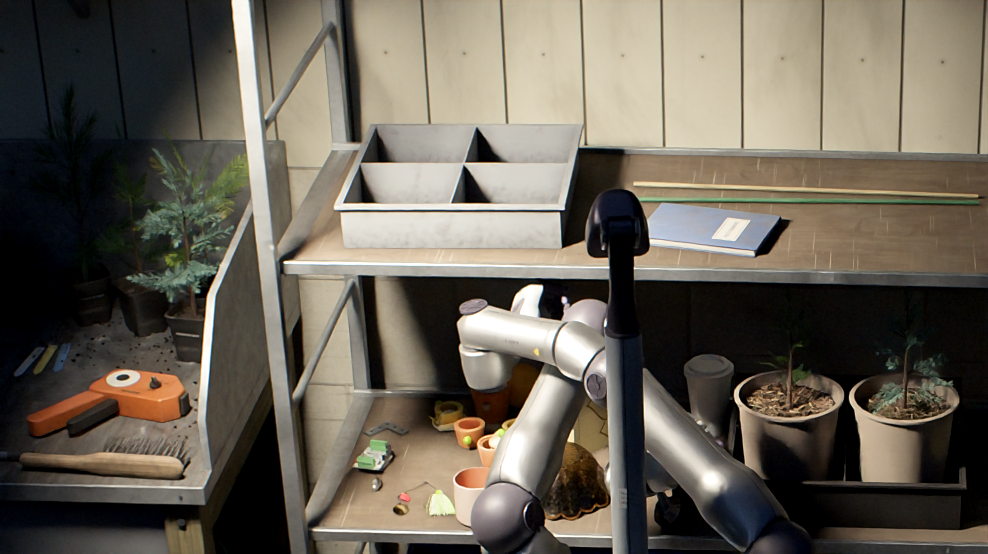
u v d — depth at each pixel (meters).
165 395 4.135
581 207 4.117
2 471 3.988
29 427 4.077
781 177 4.249
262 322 4.315
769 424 4.118
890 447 4.139
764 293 4.587
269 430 4.652
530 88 4.383
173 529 4.014
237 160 4.440
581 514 4.218
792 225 4.065
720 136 4.427
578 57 4.352
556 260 3.925
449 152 4.251
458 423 4.419
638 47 4.341
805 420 4.104
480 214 3.930
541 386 3.717
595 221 3.314
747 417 4.145
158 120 4.419
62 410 4.097
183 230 4.243
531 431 3.650
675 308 4.605
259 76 3.703
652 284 4.580
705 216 4.055
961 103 4.389
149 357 4.365
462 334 3.746
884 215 4.110
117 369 4.321
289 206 4.489
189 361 4.347
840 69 4.359
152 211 4.370
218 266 4.211
